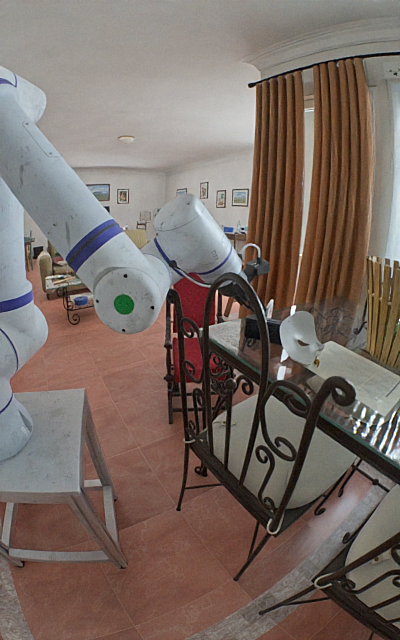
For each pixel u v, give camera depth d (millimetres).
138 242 4294
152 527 861
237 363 716
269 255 1931
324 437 699
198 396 620
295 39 1039
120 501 960
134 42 1185
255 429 453
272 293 1969
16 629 287
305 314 756
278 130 1480
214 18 917
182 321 575
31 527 739
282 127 1454
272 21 877
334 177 1268
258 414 433
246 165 5192
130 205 8008
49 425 584
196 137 4120
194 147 4868
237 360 713
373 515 464
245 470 525
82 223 324
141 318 365
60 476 452
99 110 2560
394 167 1033
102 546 555
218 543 807
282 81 1290
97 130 3370
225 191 5949
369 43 735
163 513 928
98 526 501
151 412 1524
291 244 1779
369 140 1022
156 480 1087
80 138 3649
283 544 785
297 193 1549
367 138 1020
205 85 2053
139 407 1558
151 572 674
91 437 778
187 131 3763
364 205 1189
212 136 4022
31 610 396
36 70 1246
